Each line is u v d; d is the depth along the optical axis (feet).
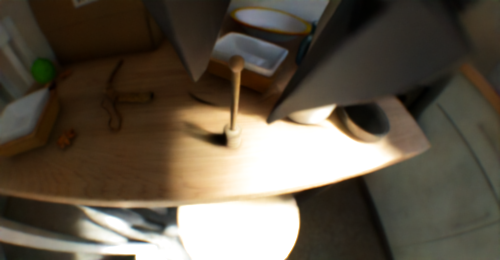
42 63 0.664
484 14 0.948
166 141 0.623
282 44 1.273
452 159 1.206
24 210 1.725
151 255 1.707
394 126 0.834
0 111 0.748
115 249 1.148
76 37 0.784
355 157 0.666
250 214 1.358
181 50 0.226
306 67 0.187
